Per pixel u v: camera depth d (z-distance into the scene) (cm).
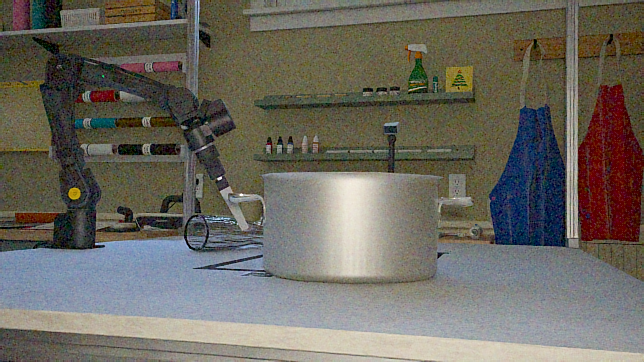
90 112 313.2
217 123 141.1
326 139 277.0
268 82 286.2
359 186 84.3
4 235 236.5
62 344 62.8
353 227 84.1
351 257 84.0
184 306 64.6
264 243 94.1
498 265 115.0
